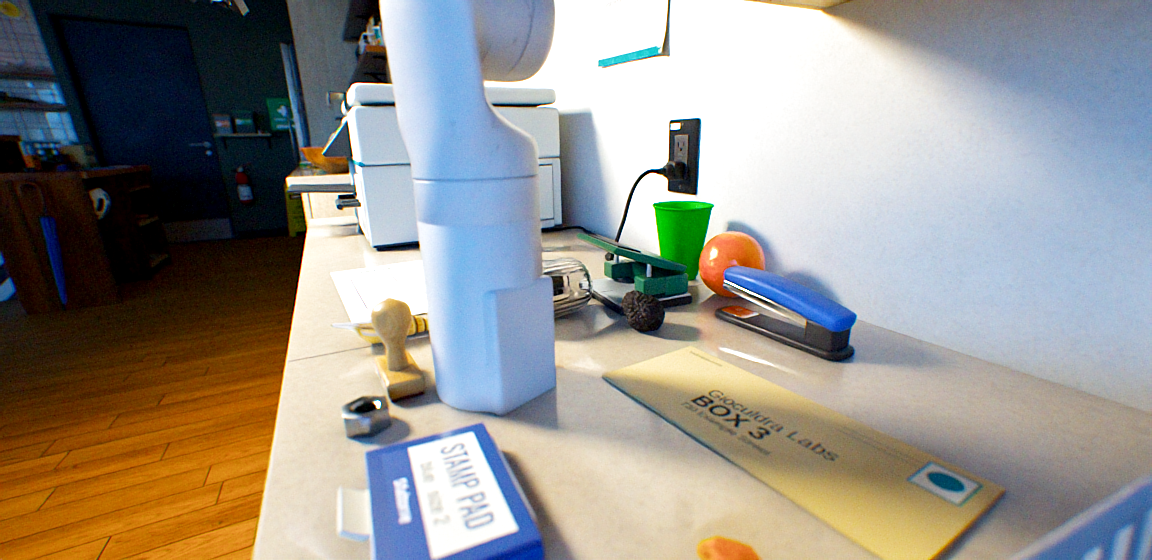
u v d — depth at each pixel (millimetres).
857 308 552
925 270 482
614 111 944
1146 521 202
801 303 448
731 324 524
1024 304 417
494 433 339
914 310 497
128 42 4705
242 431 1761
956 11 431
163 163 5025
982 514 257
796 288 466
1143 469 292
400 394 380
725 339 486
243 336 2645
